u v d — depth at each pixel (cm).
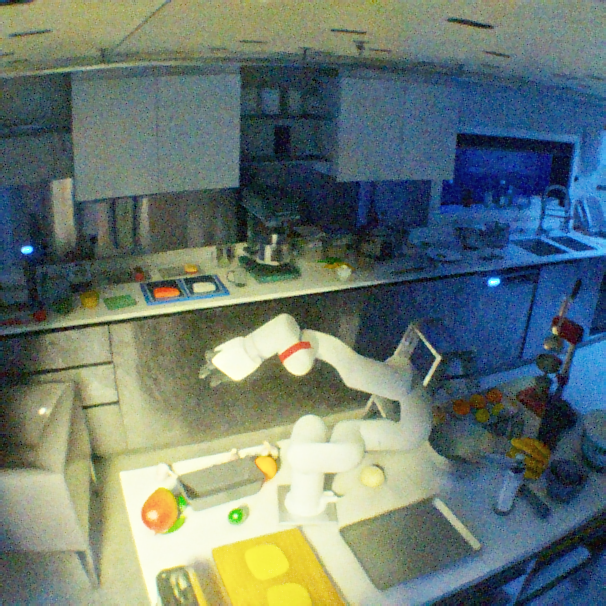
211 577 130.2
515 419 184.7
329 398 335.5
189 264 320.5
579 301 406.7
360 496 162.4
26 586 201.0
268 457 168.0
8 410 221.6
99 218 301.6
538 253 423.3
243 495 158.4
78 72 237.8
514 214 429.5
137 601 204.7
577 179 442.3
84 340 257.9
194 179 282.5
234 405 309.3
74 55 193.8
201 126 272.4
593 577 213.2
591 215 448.7
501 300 367.8
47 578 207.9
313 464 135.9
